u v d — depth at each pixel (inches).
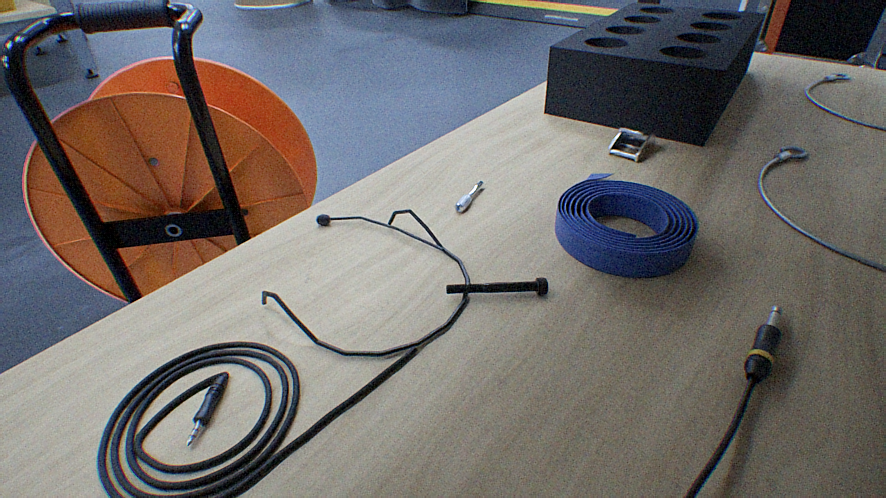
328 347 12.70
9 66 15.55
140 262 21.90
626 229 16.97
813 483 9.56
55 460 10.47
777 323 12.69
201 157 19.57
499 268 15.43
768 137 22.80
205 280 15.39
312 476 10.04
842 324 13.00
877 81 28.85
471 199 18.53
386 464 10.21
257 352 12.67
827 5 37.45
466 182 20.09
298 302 14.42
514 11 82.54
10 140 45.76
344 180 36.95
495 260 15.77
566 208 17.06
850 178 19.42
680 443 10.37
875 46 36.74
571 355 12.45
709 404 11.13
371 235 17.16
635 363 12.17
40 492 9.89
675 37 24.74
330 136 43.89
